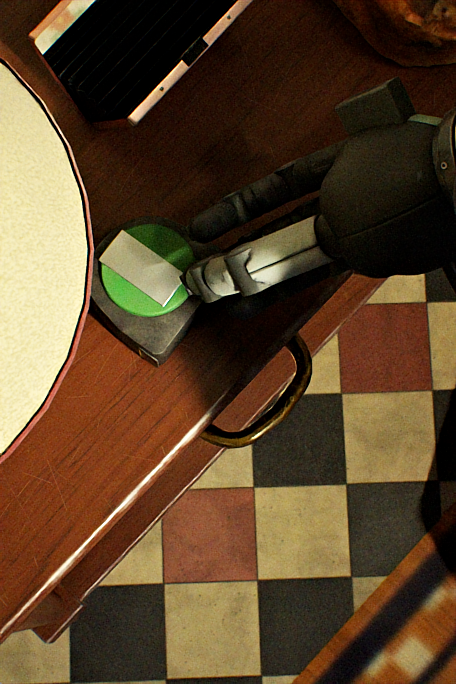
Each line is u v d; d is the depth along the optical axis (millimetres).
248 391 1436
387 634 1583
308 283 747
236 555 1601
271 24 852
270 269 679
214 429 884
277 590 1594
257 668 1577
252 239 740
